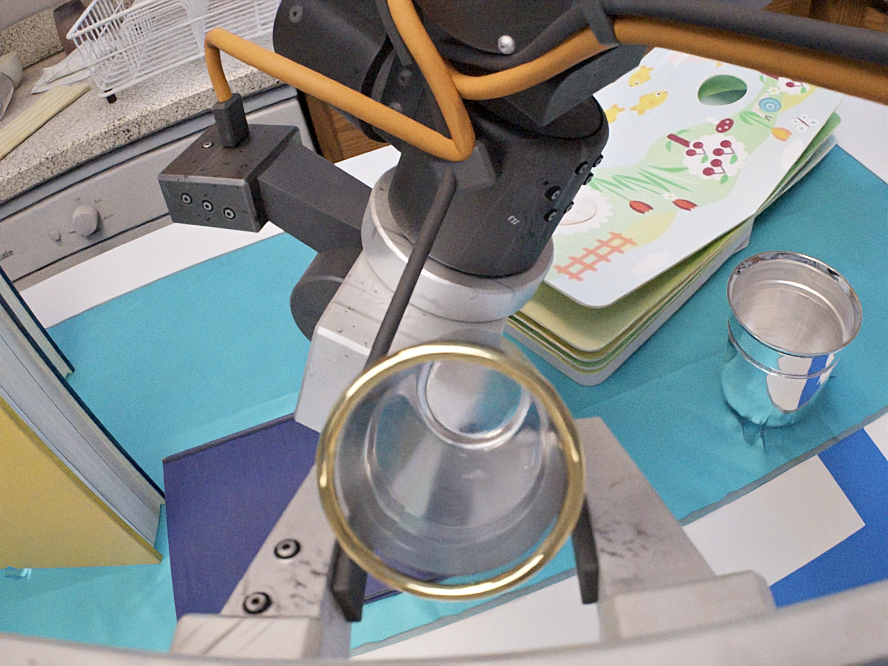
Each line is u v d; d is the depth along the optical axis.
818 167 0.495
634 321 0.369
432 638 0.297
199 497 0.357
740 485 0.323
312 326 0.240
